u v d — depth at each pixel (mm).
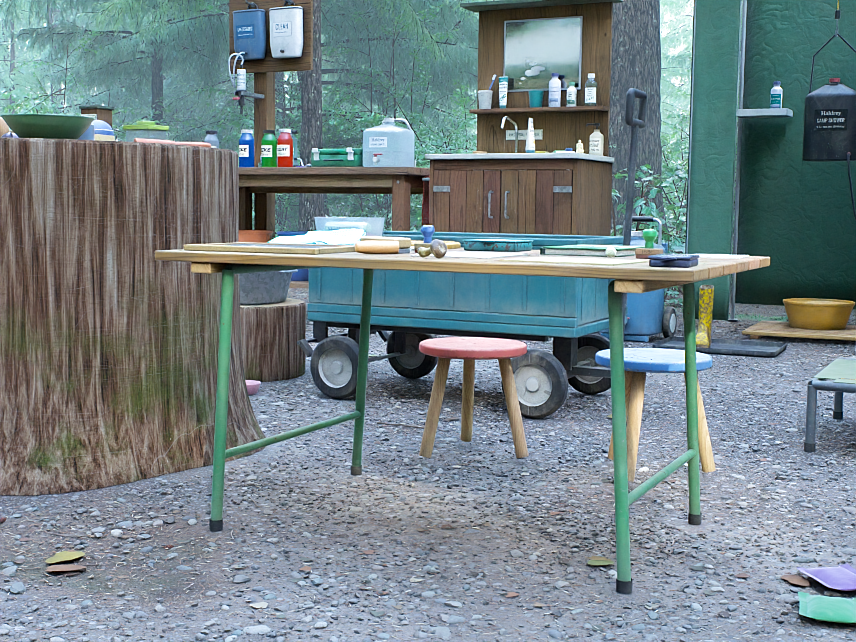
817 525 2278
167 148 2588
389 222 12269
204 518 2256
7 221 2431
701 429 2631
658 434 3182
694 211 5389
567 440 3076
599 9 5733
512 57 5952
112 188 2504
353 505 2385
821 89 5528
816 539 2182
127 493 2465
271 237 6419
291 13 6434
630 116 3350
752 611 1776
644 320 5306
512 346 2750
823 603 1756
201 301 2714
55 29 14109
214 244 2229
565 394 3317
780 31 6147
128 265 2540
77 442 2487
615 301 1812
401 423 3279
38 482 2428
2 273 2440
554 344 3560
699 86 5330
